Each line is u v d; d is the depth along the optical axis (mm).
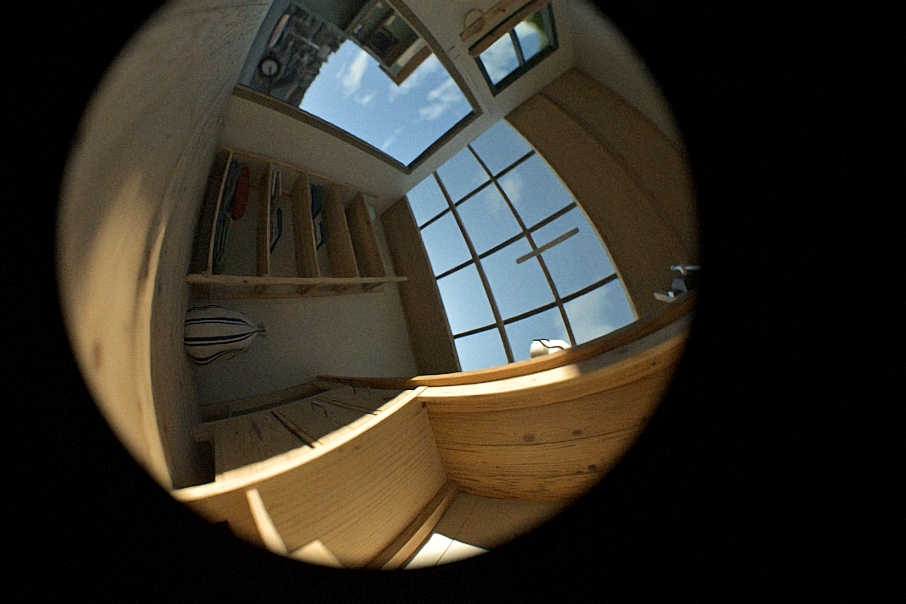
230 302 1157
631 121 766
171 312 474
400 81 2413
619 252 895
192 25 149
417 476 449
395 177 2299
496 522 239
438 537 251
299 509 226
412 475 443
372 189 2395
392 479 402
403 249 2627
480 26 846
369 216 2119
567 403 324
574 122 1193
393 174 2241
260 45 1126
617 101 833
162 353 332
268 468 258
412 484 420
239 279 955
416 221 2550
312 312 1575
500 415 453
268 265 1122
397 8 737
